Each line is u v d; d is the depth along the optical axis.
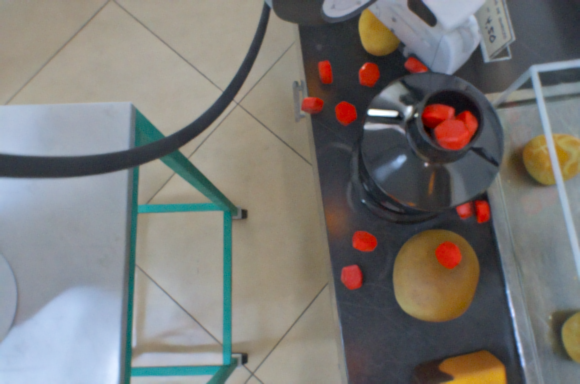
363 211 0.512
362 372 0.481
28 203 0.512
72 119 0.529
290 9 0.284
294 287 1.400
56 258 0.500
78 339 0.484
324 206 0.514
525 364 0.464
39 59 1.556
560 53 0.541
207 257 1.422
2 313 0.475
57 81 1.540
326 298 1.392
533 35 0.546
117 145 0.522
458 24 0.364
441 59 0.435
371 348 0.485
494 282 0.495
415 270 0.435
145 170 1.477
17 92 1.538
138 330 1.387
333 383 1.347
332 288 0.534
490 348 0.483
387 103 0.406
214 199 1.065
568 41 0.543
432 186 0.388
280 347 1.369
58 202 0.511
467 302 0.436
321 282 1.401
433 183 0.387
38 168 0.112
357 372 0.481
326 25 0.554
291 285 1.401
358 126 0.530
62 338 0.484
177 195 1.460
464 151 0.359
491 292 0.493
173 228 1.441
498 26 0.512
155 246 1.432
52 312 0.490
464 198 0.394
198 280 1.410
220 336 1.378
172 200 1.457
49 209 0.510
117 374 0.477
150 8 1.581
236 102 1.515
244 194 1.456
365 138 0.406
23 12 1.589
